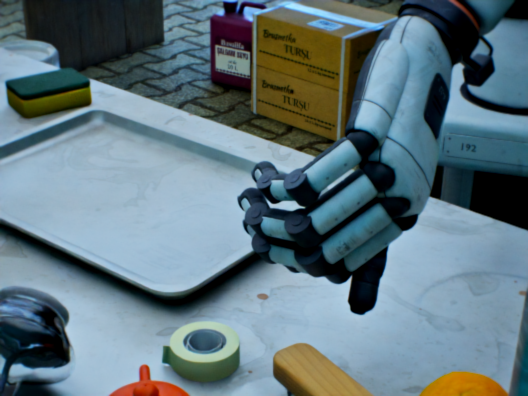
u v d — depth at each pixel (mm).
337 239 687
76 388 728
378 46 690
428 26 703
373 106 658
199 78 3613
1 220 921
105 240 920
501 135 1312
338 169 655
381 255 738
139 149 1105
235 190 1014
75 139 1130
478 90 1367
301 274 872
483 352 769
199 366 728
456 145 1338
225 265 844
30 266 884
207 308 824
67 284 857
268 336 788
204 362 726
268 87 3217
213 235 929
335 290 849
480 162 1340
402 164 668
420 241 926
